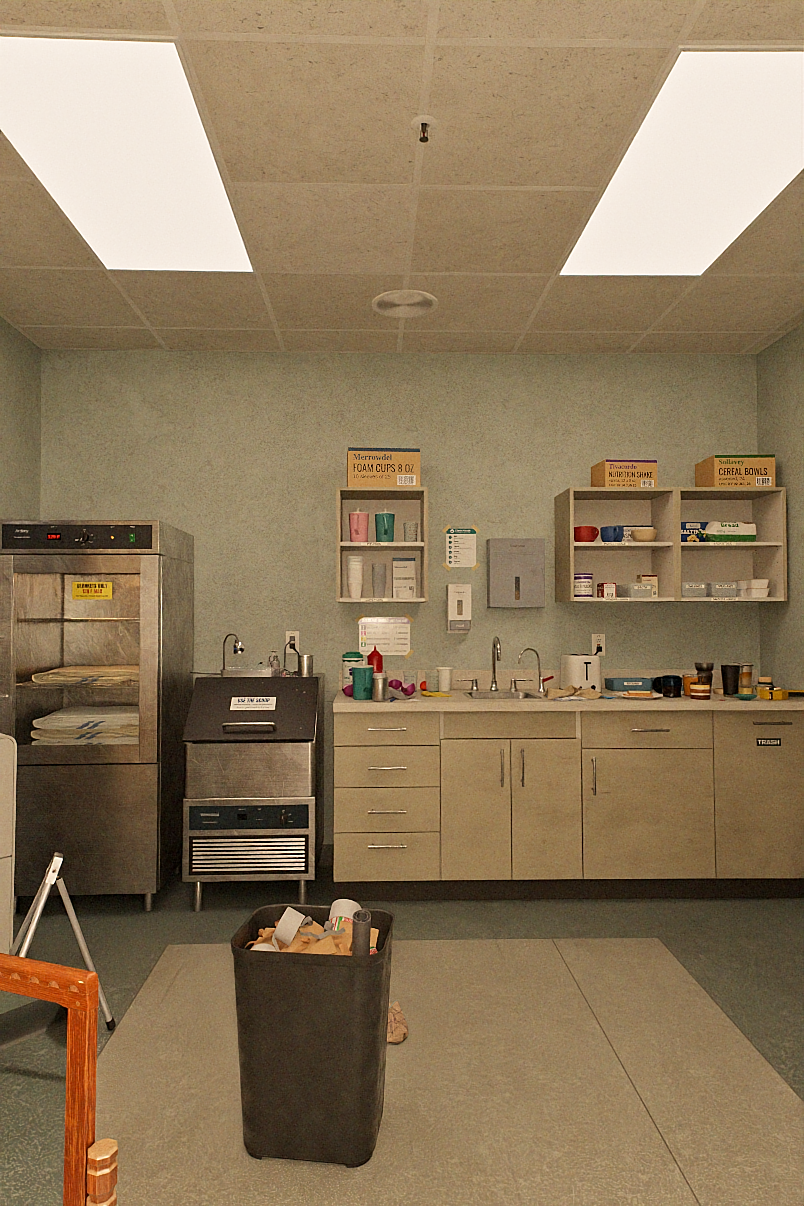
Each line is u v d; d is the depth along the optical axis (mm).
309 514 3947
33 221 2675
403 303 3343
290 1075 1785
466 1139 1870
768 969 2762
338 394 3967
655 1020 2412
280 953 1780
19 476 3680
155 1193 1707
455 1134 1888
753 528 3773
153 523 3262
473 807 3350
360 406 3969
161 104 2057
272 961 1784
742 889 3445
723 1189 1719
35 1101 1207
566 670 3683
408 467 3690
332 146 2245
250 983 1796
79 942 2335
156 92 2011
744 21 1797
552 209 2592
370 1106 1786
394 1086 2076
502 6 1743
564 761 3367
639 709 3342
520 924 3144
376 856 3333
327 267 3013
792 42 1863
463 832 3346
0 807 2650
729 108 2084
